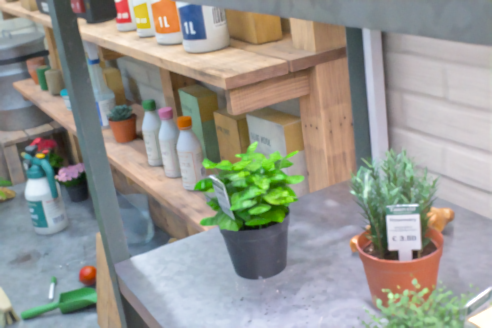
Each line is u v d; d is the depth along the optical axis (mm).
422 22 309
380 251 803
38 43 3074
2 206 2803
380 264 788
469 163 1046
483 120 998
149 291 950
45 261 2295
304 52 1179
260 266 927
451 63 1025
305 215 1103
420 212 767
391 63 1139
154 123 1690
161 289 950
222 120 1543
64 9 912
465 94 1013
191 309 893
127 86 2412
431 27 305
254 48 1266
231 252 937
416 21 313
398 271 783
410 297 801
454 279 876
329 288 895
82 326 1899
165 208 2302
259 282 933
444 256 930
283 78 1179
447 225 1009
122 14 1615
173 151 1612
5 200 2838
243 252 920
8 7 2505
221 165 908
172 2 1363
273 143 1357
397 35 1108
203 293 926
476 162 1033
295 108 1450
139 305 942
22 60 3018
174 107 1823
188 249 1049
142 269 1010
